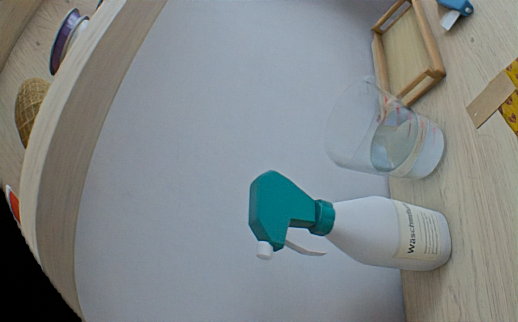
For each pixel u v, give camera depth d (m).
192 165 0.385
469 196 0.437
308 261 0.399
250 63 0.576
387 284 0.443
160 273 0.256
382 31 0.814
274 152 0.491
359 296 0.401
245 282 0.321
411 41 0.712
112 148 0.313
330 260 0.420
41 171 0.099
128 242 0.253
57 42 0.213
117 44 0.257
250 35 0.620
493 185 0.415
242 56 0.573
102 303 0.159
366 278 0.431
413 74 0.656
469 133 0.494
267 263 0.360
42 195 0.096
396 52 0.738
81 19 0.239
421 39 0.687
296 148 0.524
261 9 0.691
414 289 0.415
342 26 0.863
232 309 0.282
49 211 0.108
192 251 0.306
